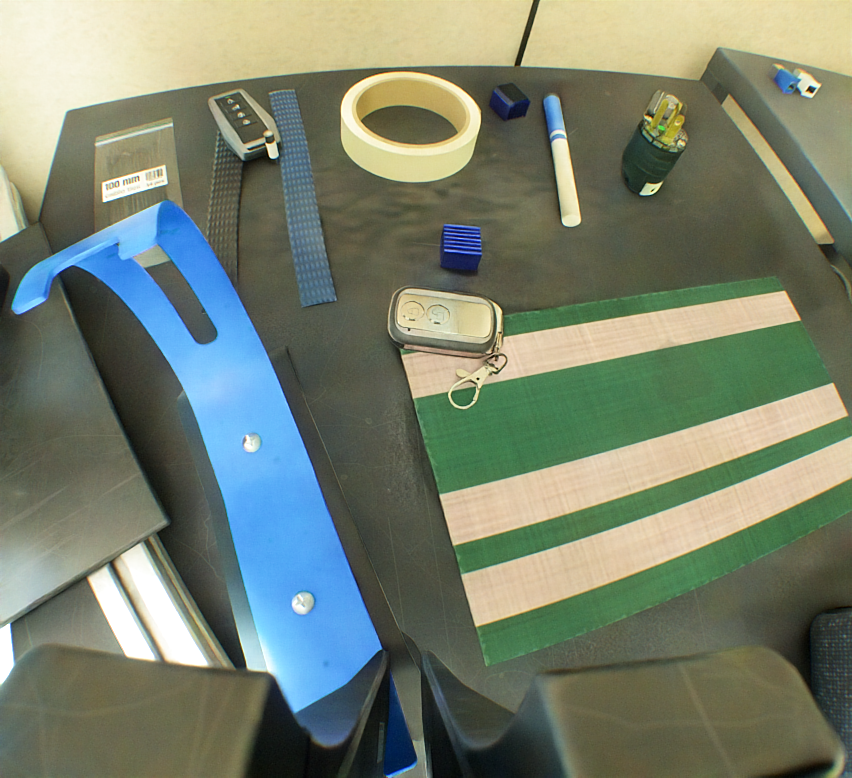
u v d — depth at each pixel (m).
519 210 0.334
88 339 0.262
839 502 0.270
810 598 0.247
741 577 0.248
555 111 0.369
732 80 0.460
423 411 0.264
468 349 0.270
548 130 0.370
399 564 0.235
